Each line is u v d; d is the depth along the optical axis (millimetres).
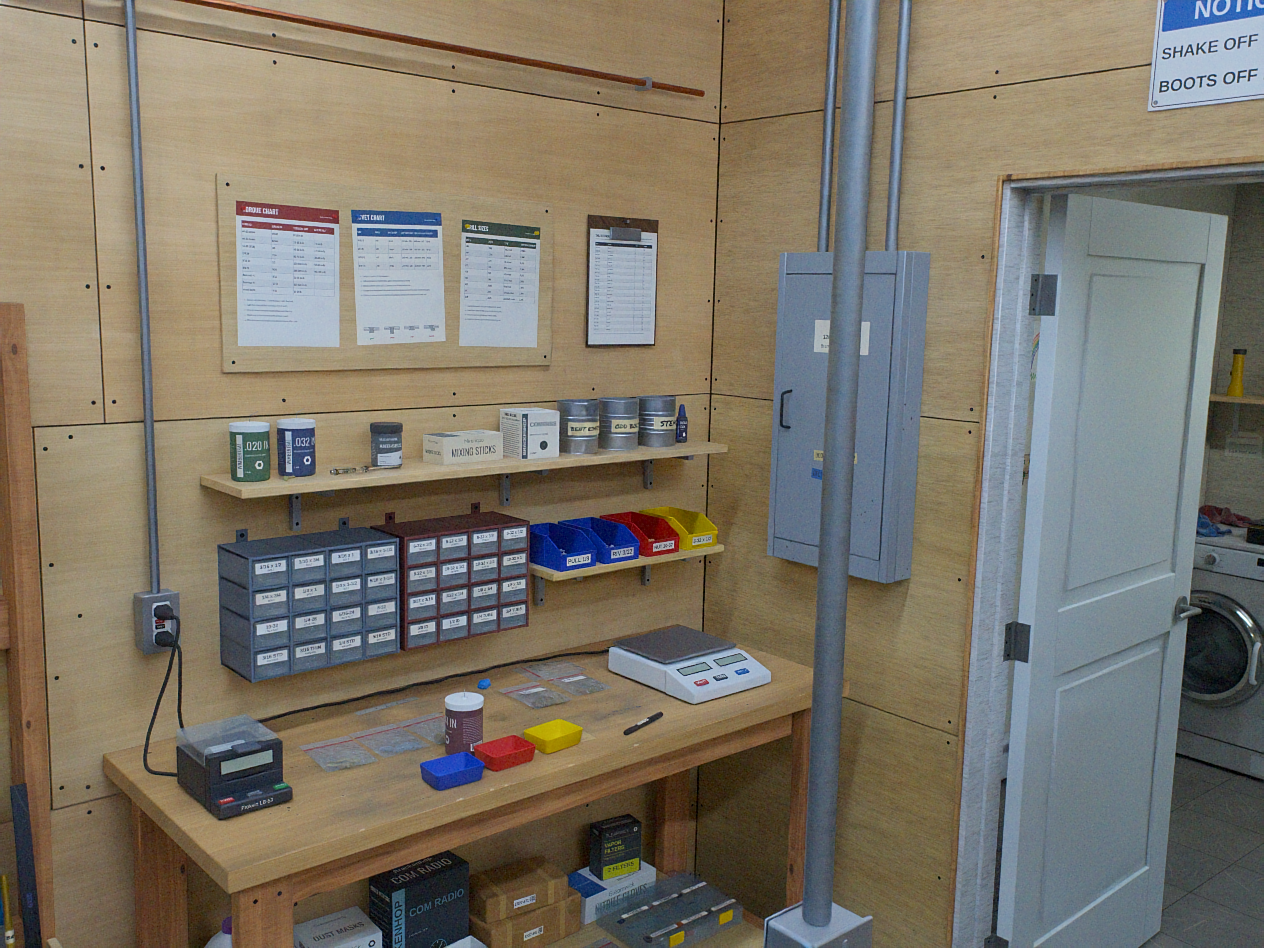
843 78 839
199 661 2365
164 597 2247
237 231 2292
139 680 2292
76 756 2234
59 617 2181
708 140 3082
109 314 2169
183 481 2297
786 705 2647
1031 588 2687
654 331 3032
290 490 2228
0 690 2132
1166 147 2234
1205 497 5332
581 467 2944
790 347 2850
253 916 1887
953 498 2648
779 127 2946
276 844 1906
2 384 1976
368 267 2482
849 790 2949
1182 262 2997
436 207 2570
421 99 2525
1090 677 2934
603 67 2829
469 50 2536
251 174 2307
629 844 3022
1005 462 2613
